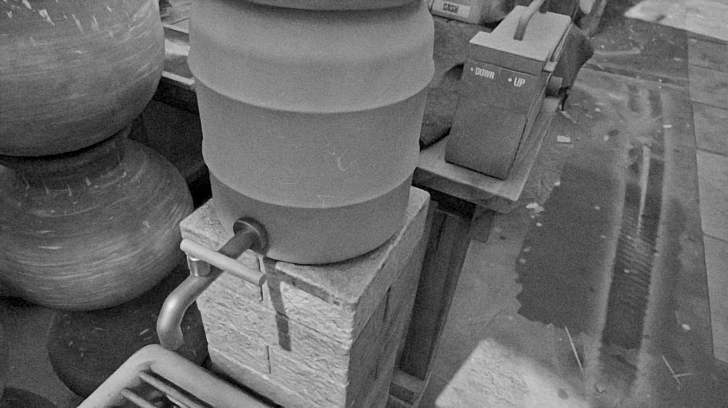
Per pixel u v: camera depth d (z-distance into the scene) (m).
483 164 0.635
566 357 1.256
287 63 0.345
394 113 0.399
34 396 0.841
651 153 2.112
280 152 0.392
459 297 1.387
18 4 0.492
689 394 1.200
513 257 1.533
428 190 0.746
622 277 1.495
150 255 0.756
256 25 0.344
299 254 0.466
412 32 0.378
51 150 0.602
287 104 0.362
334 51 0.345
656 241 1.643
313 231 0.447
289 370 0.599
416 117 0.435
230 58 0.357
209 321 0.631
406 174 0.469
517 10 0.731
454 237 0.755
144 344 0.899
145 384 0.688
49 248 0.678
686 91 2.673
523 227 1.651
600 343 1.299
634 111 2.423
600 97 2.521
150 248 0.752
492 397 1.152
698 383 1.227
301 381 0.601
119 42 0.568
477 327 1.310
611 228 1.678
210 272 0.409
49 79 0.522
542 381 1.196
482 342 1.273
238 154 0.410
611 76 2.755
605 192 1.846
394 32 0.365
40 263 0.681
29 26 0.498
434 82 0.828
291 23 0.340
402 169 0.458
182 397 0.648
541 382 1.194
